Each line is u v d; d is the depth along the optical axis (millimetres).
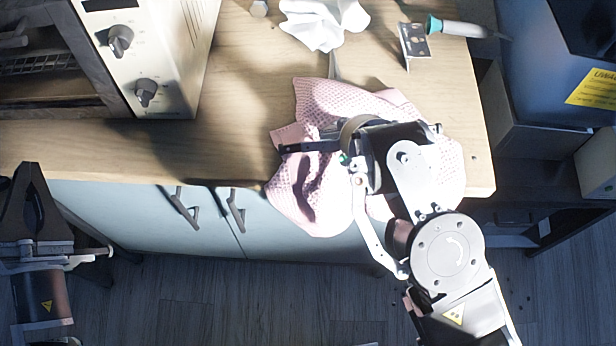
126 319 1282
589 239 1393
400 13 711
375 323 1289
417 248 297
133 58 463
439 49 676
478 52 1133
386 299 1322
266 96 631
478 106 627
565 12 758
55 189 764
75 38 424
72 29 410
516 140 844
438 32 693
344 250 1063
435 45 680
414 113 601
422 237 297
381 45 676
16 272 295
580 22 767
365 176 306
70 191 768
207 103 626
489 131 914
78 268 1095
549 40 544
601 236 1397
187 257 1243
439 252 298
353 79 645
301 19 652
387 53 669
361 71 652
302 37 654
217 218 864
